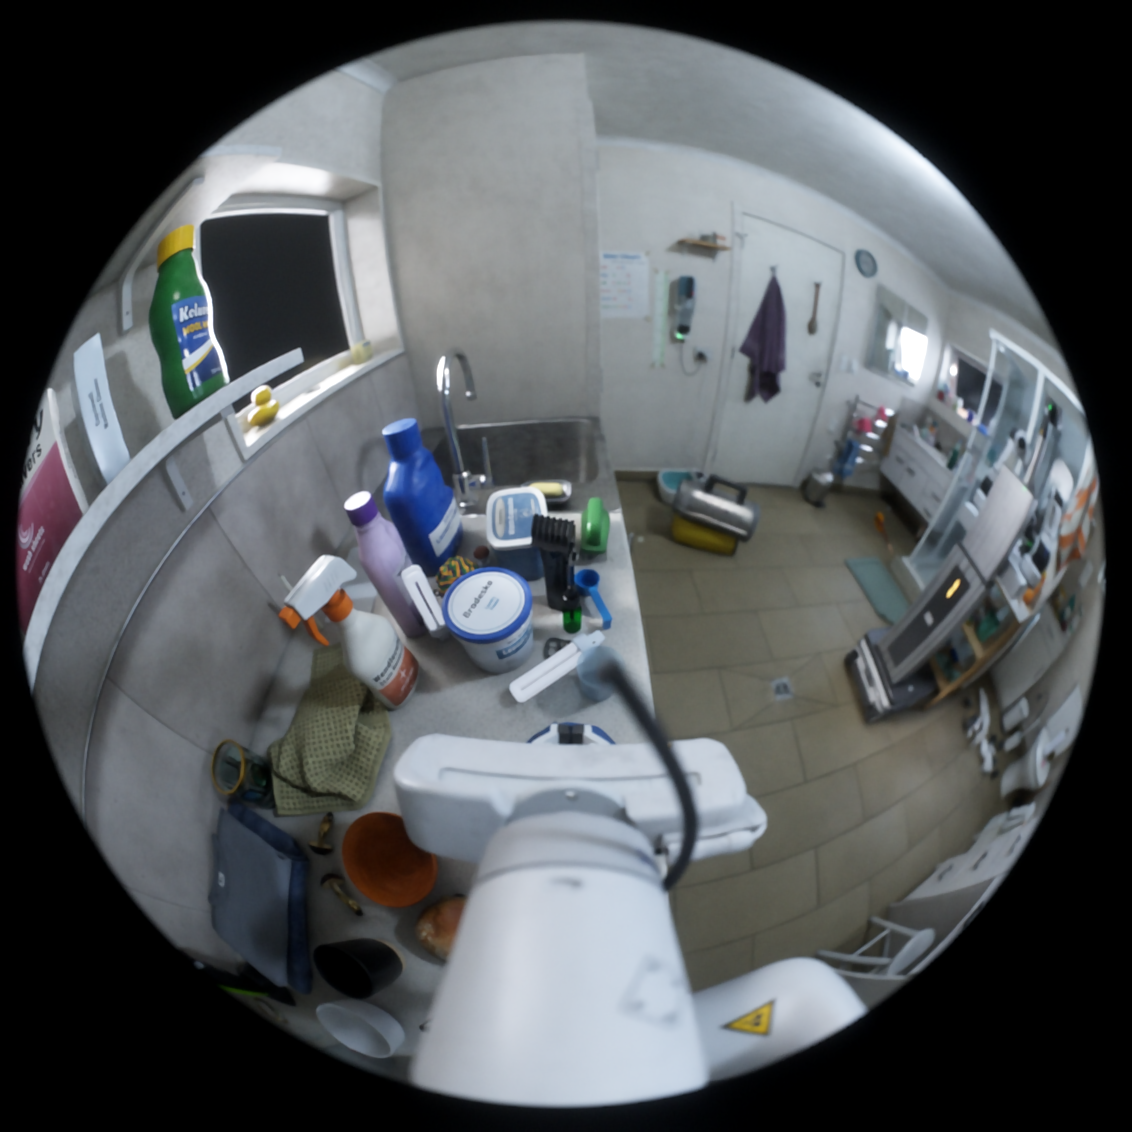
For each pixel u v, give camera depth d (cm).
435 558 57.6
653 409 204.5
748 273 130.5
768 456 222.4
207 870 12.6
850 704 113.3
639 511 218.2
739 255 122.1
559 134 38.7
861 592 158.8
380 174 41.9
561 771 16.6
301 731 34.2
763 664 136.2
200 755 23.2
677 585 173.0
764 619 153.6
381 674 37.0
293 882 18.7
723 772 15.1
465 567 51.8
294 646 49.1
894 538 192.6
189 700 24.4
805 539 194.3
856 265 99.3
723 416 203.9
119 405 10.5
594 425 105.1
